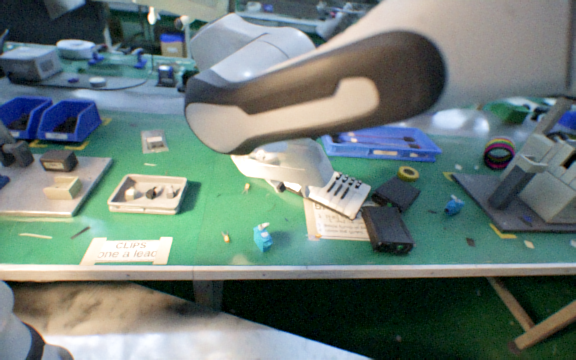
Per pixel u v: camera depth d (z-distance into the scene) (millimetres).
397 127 1063
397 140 1062
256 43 296
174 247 557
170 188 660
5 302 275
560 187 724
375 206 680
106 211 610
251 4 3632
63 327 549
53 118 816
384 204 729
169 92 1182
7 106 798
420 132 1051
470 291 1485
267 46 290
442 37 144
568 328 1374
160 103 1084
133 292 625
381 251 612
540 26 127
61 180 619
